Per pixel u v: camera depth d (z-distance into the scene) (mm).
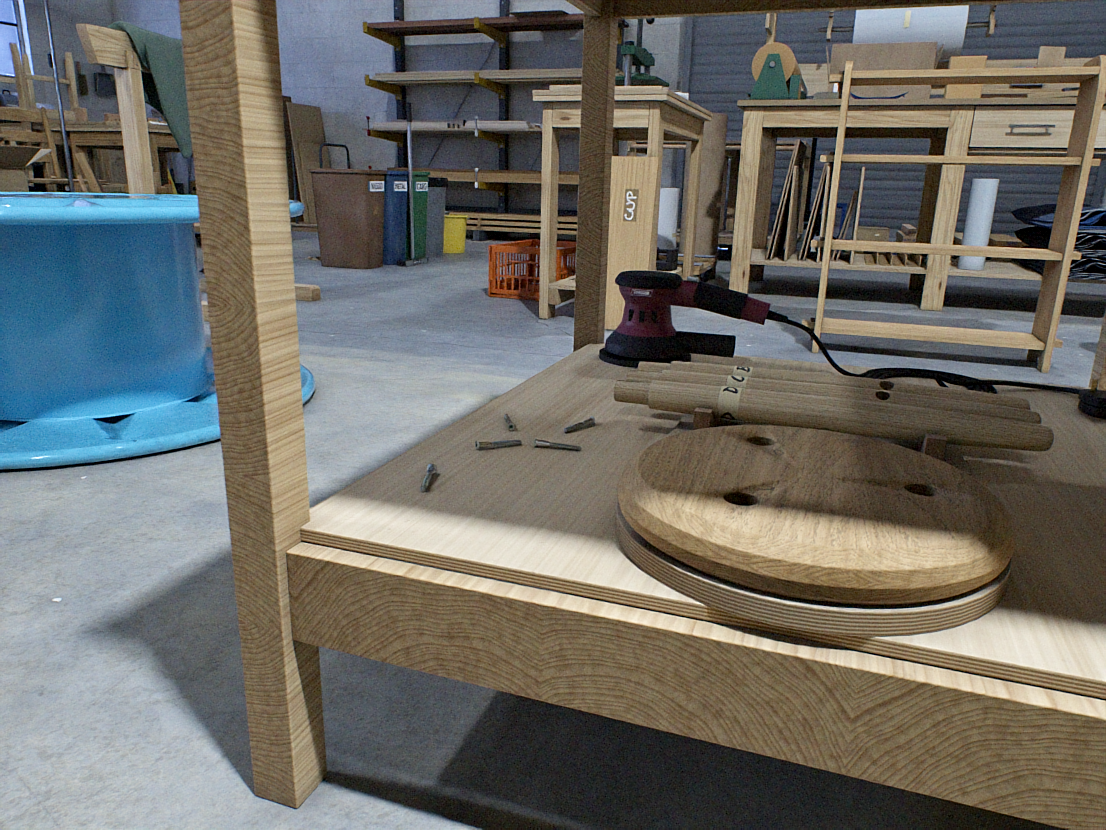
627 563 599
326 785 718
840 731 512
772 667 516
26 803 689
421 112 7566
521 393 1069
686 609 549
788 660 511
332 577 622
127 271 1654
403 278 4319
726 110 6612
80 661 890
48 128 5134
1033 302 4000
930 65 3546
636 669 551
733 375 970
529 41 7059
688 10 1234
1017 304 3915
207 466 1489
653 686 550
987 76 2316
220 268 570
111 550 1151
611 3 1257
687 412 889
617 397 912
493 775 736
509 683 591
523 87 7181
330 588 625
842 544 514
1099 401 1013
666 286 1218
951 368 2468
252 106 540
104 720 796
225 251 564
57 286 1588
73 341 1625
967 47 5951
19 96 5070
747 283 3888
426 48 7390
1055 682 479
